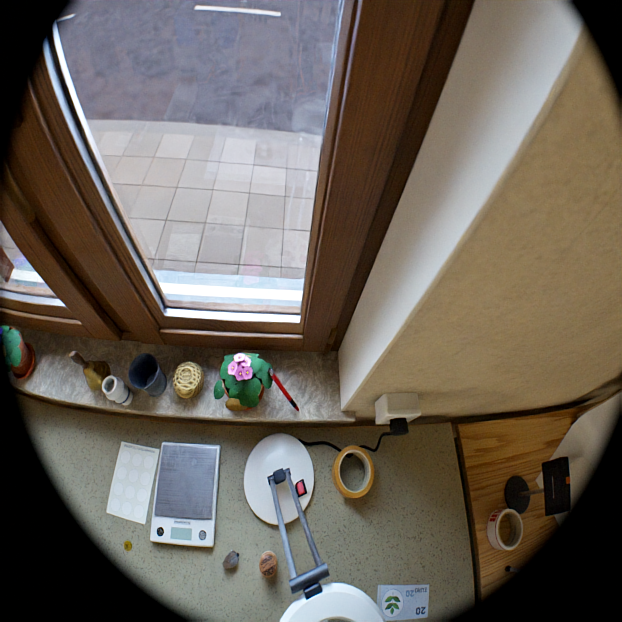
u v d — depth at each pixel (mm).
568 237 254
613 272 303
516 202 221
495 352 464
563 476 584
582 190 211
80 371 665
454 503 697
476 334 404
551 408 943
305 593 328
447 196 277
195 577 552
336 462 679
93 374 629
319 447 734
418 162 344
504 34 195
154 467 652
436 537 653
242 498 652
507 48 192
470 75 240
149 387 610
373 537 643
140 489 622
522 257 274
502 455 797
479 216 232
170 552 569
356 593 336
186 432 706
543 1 153
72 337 702
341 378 730
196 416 665
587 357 539
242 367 603
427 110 308
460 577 605
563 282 313
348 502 677
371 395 616
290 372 748
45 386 627
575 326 411
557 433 843
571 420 868
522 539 675
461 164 254
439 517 677
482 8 219
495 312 357
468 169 244
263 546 608
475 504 724
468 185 243
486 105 219
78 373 662
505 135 198
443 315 357
